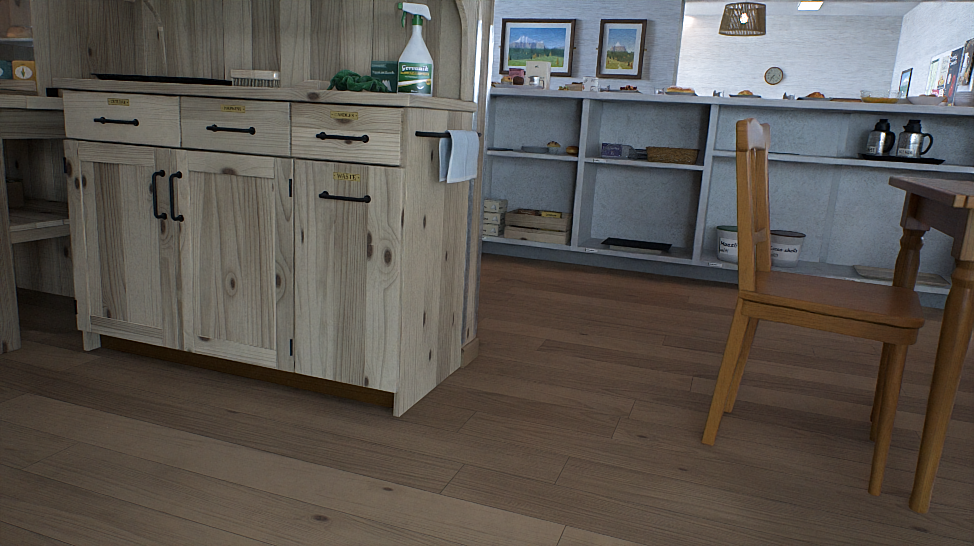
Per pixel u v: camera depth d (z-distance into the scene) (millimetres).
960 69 7233
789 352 2824
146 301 2235
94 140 2203
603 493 1659
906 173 3975
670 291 3773
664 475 1762
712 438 1936
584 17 7744
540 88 4313
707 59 11478
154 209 2095
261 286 2069
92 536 1387
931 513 1653
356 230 1915
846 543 1510
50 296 3021
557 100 4573
